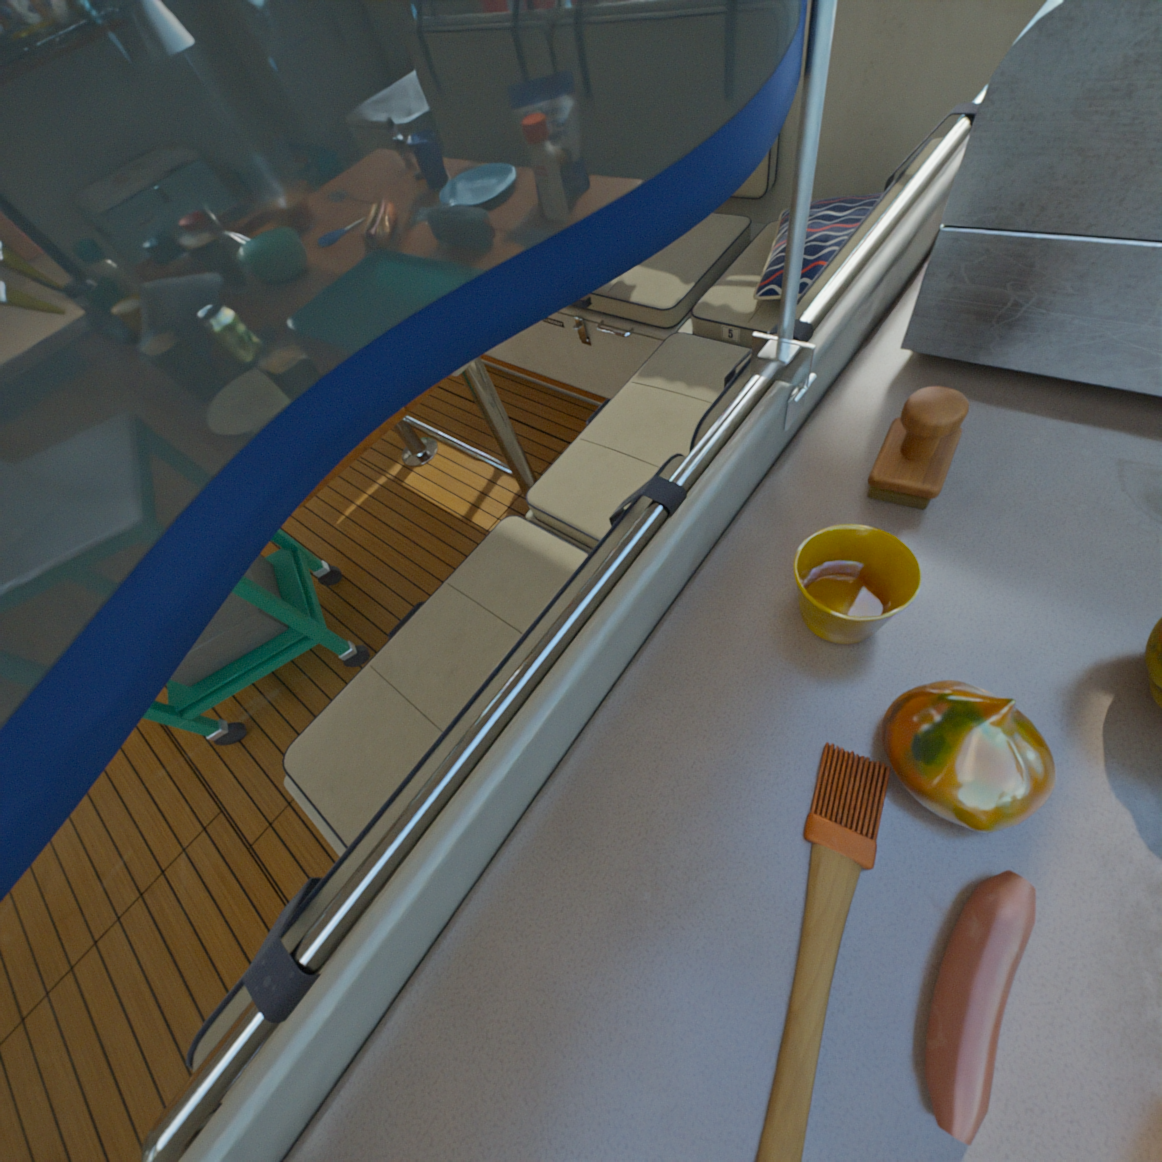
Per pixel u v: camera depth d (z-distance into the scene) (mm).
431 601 1027
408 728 880
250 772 1440
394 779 842
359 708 928
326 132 161
